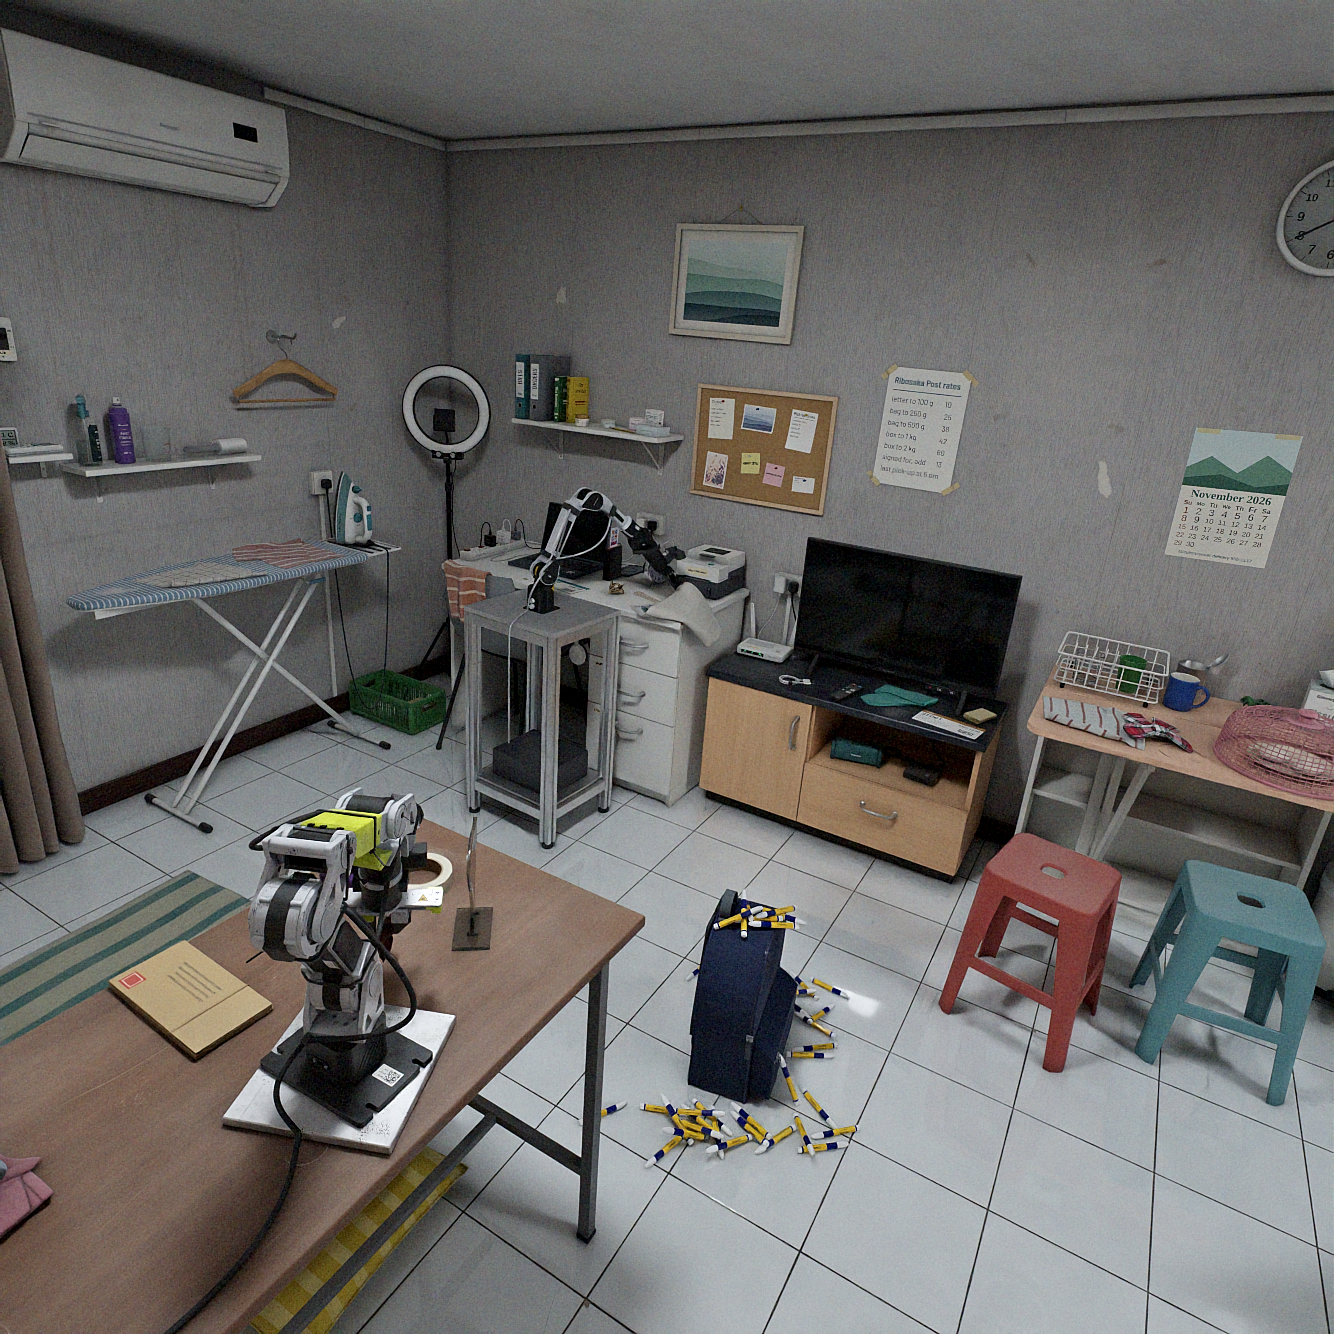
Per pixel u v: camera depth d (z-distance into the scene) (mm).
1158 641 2702
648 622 3002
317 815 1042
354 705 3758
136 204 2617
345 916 1406
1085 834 2724
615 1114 1940
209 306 2879
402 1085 1082
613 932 1414
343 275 3291
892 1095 2043
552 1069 2046
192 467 2956
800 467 3139
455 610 3241
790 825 3137
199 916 2458
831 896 2763
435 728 3694
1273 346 2362
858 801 2912
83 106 2274
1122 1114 2037
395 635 3963
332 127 3111
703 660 3163
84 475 2539
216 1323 834
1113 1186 1856
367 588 3754
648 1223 1709
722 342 3175
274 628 3126
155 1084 1082
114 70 2317
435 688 3739
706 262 3113
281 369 3074
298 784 3185
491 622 2771
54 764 2613
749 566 3365
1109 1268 1687
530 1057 2075
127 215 2603
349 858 957
